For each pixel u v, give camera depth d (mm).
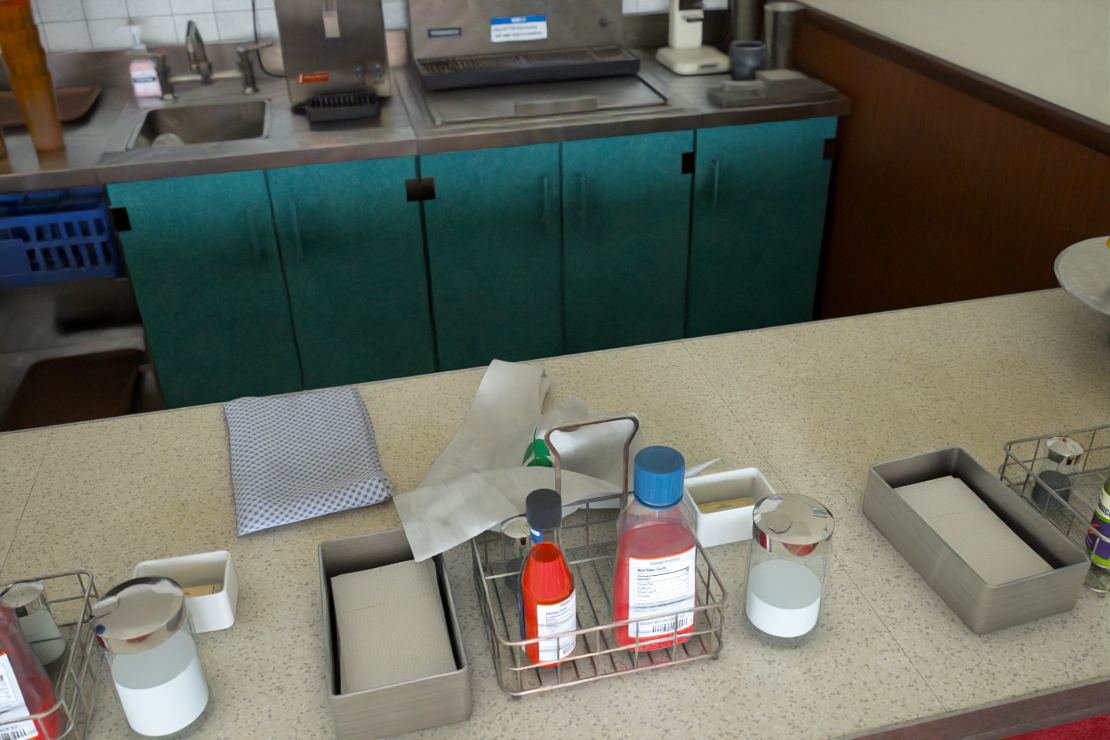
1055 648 865
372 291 2380
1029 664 850
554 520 773
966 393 1228
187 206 2174
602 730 798
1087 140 1667
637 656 836
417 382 1276
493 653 860
